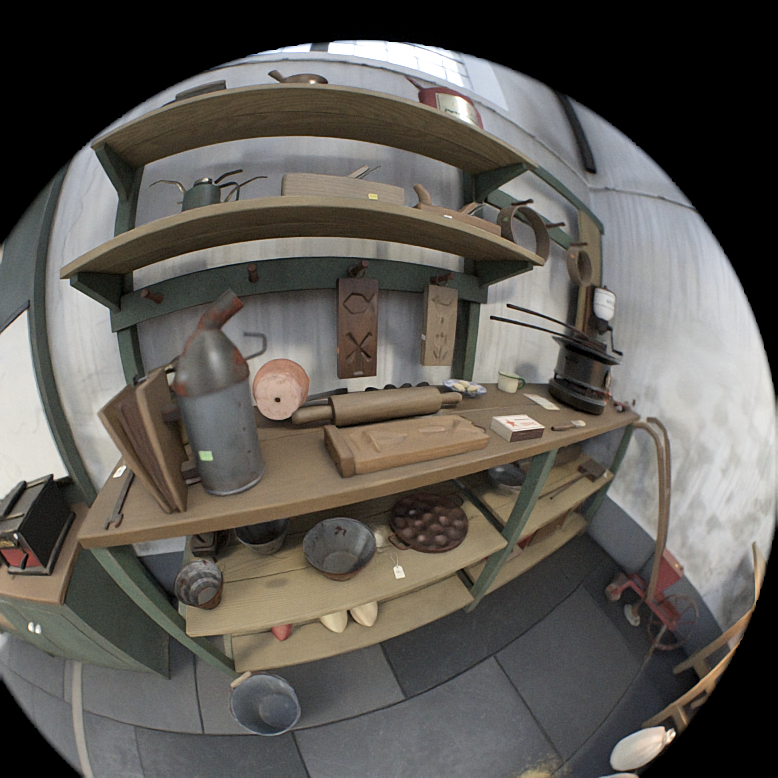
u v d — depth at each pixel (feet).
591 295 2.419
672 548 2.066
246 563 2.122
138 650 1.718
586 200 1.696
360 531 2.175
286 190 0.899
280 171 1.182
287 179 0.853
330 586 1.989
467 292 2.038
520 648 2.561
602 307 2.286
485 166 1.123
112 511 0.966
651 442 2.554
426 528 2.448
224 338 0.898
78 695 0.986
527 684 2.092
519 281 2.401
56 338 1.060
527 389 2.695
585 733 1.108
